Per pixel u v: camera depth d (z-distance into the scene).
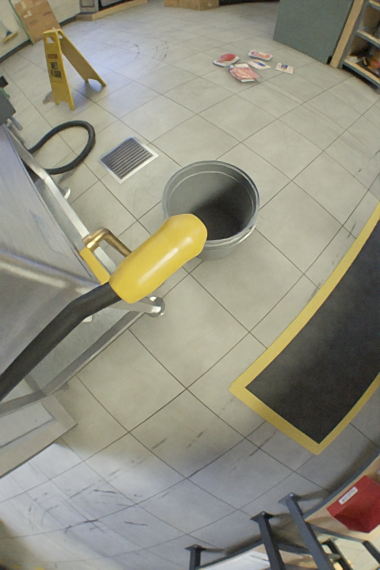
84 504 0.560
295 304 0.878
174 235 0.206
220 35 1.584
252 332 0.849
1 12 1.150
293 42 1.466
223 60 1.336
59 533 0.428
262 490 0.622
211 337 0.846
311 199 1.015
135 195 1.024
